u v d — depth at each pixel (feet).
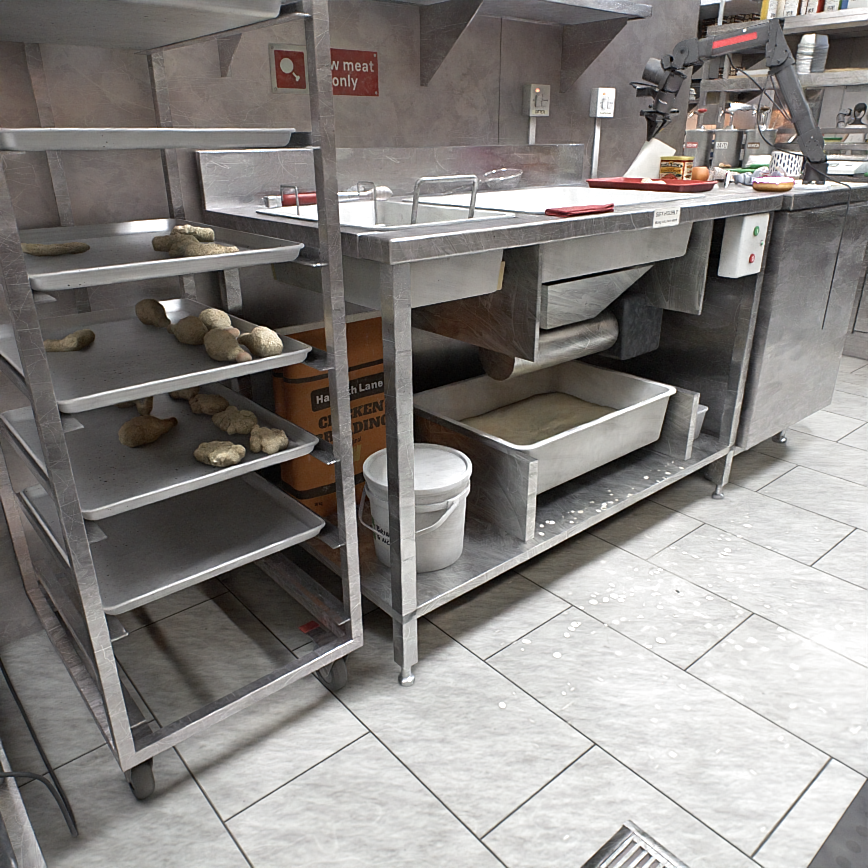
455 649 5.141
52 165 4.387
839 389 10.308
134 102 4.738
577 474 5.926
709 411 7.239
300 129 5.550
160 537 4.259
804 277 6.765
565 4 5.864
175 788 4.058
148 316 4.537
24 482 4.983
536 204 6.647
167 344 4.191
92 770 4.178
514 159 6.930
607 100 7.580
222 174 5.126
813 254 6.746
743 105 24.355
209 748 4.323
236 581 5.948
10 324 4.367
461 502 4.934
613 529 6.691
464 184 6.614
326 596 4.590
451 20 5.687
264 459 3.819
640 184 6.404
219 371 3.502
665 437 6.744
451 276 4.365
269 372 5.998
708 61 14.538
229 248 3.499
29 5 2.886
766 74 13.981
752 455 8.211
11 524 4.789
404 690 4.764
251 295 5.688
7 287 2.681
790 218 6.228
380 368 5.645
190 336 4.056
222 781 4.100
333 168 3.420
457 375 7.471
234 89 5.136
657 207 5.057
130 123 4.759
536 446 5.323
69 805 3.937
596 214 4.638
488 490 5.521
